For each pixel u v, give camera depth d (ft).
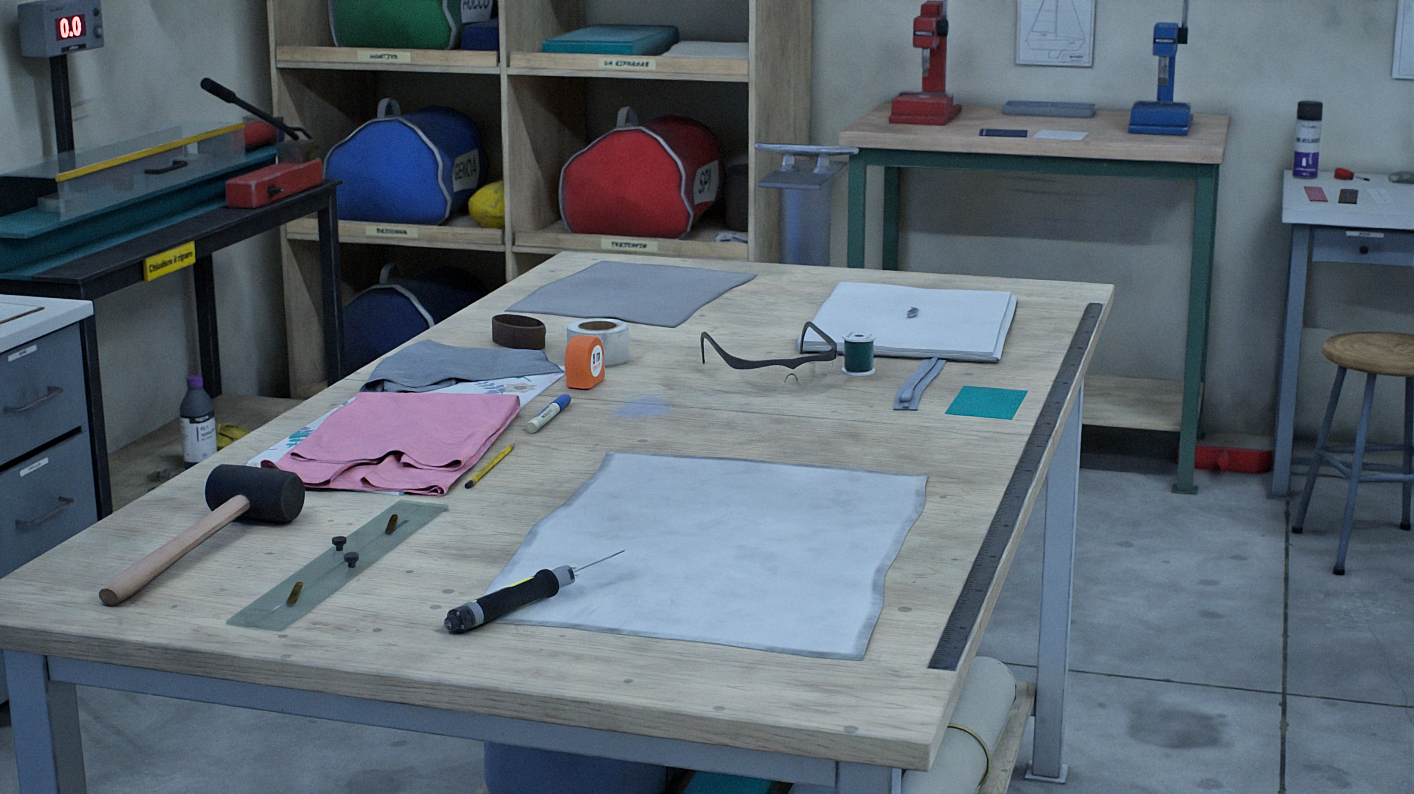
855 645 6.061
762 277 11.060
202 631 6.201
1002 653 13.258
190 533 6.787
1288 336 15.920
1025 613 13.932
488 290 19.784
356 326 18.318
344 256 19.125
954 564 6.758
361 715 6.135
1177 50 16.414
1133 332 18.045
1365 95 16.903
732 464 7.799
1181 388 17.526
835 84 18.209
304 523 7.169
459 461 7.782
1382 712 12.324
